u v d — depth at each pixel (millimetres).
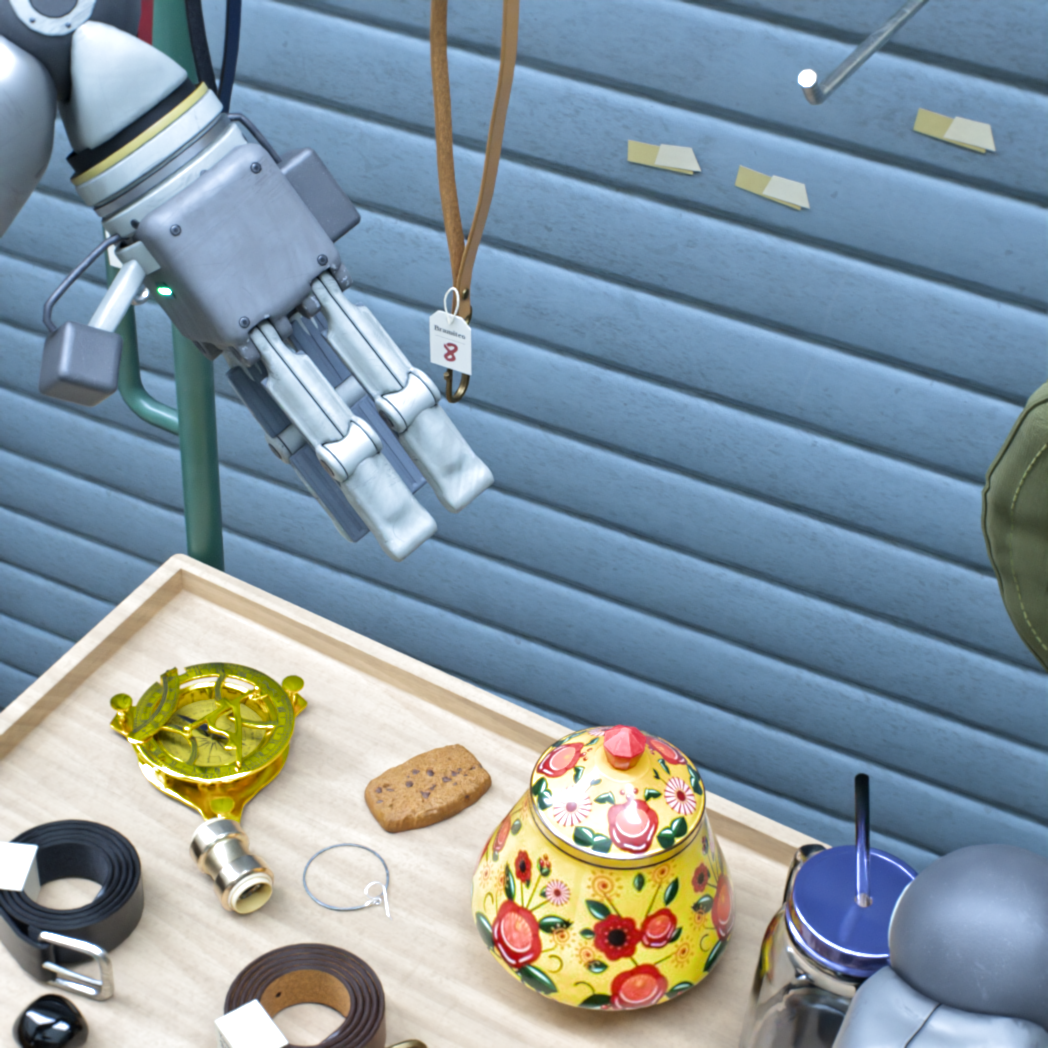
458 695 1229
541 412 1512
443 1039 1058
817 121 1263
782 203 1308
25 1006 1058
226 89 966
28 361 1734
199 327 740
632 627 1607
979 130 1215
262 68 1430
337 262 728
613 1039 1064
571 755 1030
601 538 1564
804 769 1618
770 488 1459
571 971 1028
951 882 664
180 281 710
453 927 1116
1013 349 1299
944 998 655
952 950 651
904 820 1603
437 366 1529
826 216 1301
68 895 1117
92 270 1632
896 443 1386
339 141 1440
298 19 1393
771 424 1429
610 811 1002
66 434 1771
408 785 1178
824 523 1463
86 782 1183
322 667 1270
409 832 1168
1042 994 645
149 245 709
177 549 1799
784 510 1472
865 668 1524
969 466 1371
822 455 1420
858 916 956
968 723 1522
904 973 669
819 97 662
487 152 834
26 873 1084
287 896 1126
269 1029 1016
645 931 1020
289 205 716
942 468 1386
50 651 1985
